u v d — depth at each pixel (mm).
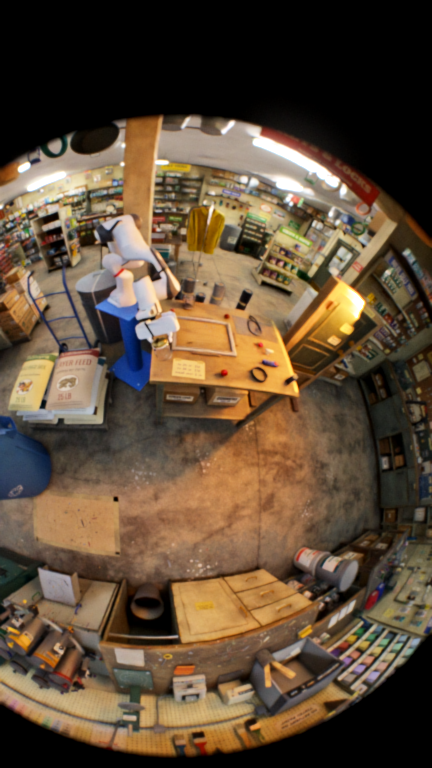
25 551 1198
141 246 449
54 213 1072
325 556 1142
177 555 1421
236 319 1066
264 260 2287
